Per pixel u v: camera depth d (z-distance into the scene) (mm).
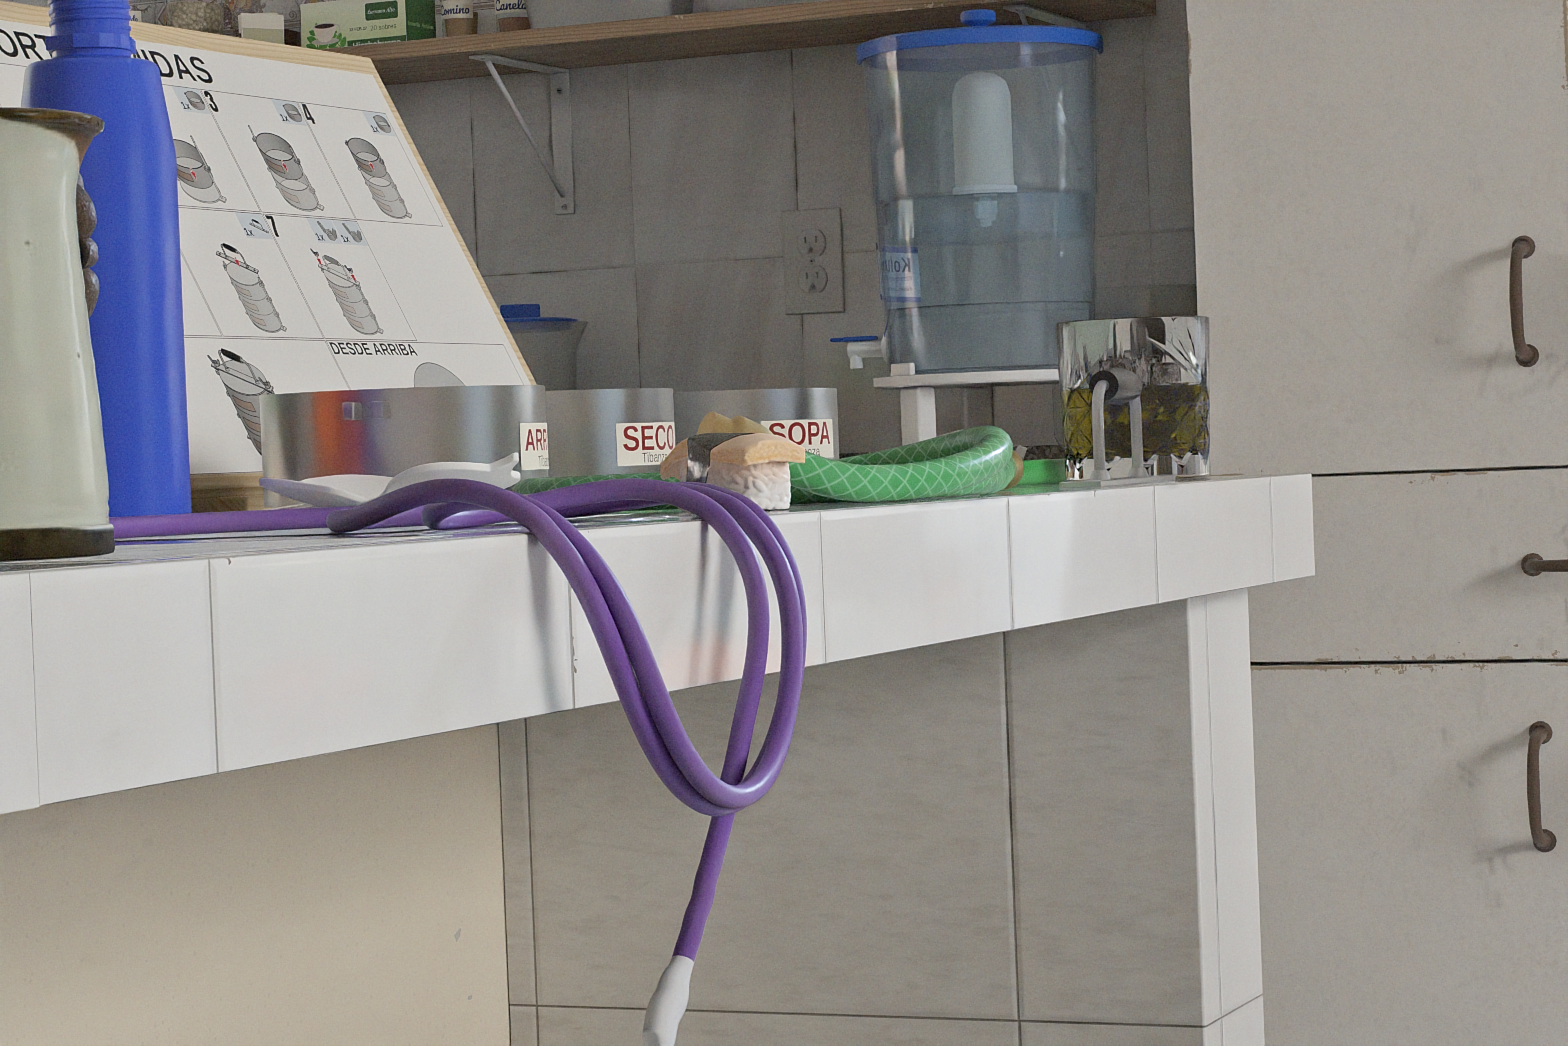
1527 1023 3075
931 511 1452
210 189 1926
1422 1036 3113
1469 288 3074
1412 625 3104
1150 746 1931
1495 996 3085
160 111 1379
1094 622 1942
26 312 984
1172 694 1925
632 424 1796
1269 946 3167
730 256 3802
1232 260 3160
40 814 1673
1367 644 3121
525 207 3901
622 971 2067
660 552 1211
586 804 2073
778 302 3781
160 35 1971
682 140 3821
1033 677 1957
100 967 1714
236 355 1857
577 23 3868
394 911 1978
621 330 3858
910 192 3715
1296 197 3134
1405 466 3102
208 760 947
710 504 1242
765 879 2028
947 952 1983
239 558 964
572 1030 2082
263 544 1080
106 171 1358
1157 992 1934
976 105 3280
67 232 1002
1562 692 3053
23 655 872
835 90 3746
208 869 1805
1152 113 3604
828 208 3748
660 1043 1157
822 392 1980
